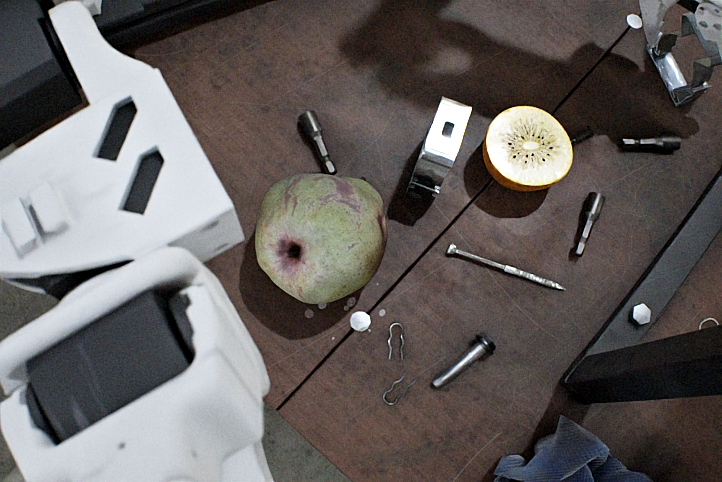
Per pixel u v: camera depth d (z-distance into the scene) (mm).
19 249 147
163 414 116
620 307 453
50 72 162
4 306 1152
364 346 446
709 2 387
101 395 128
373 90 484
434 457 434
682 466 443
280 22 490
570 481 402
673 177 487
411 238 463
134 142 154
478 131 483
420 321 452
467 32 499
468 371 447
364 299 452
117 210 151
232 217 159
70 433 126
